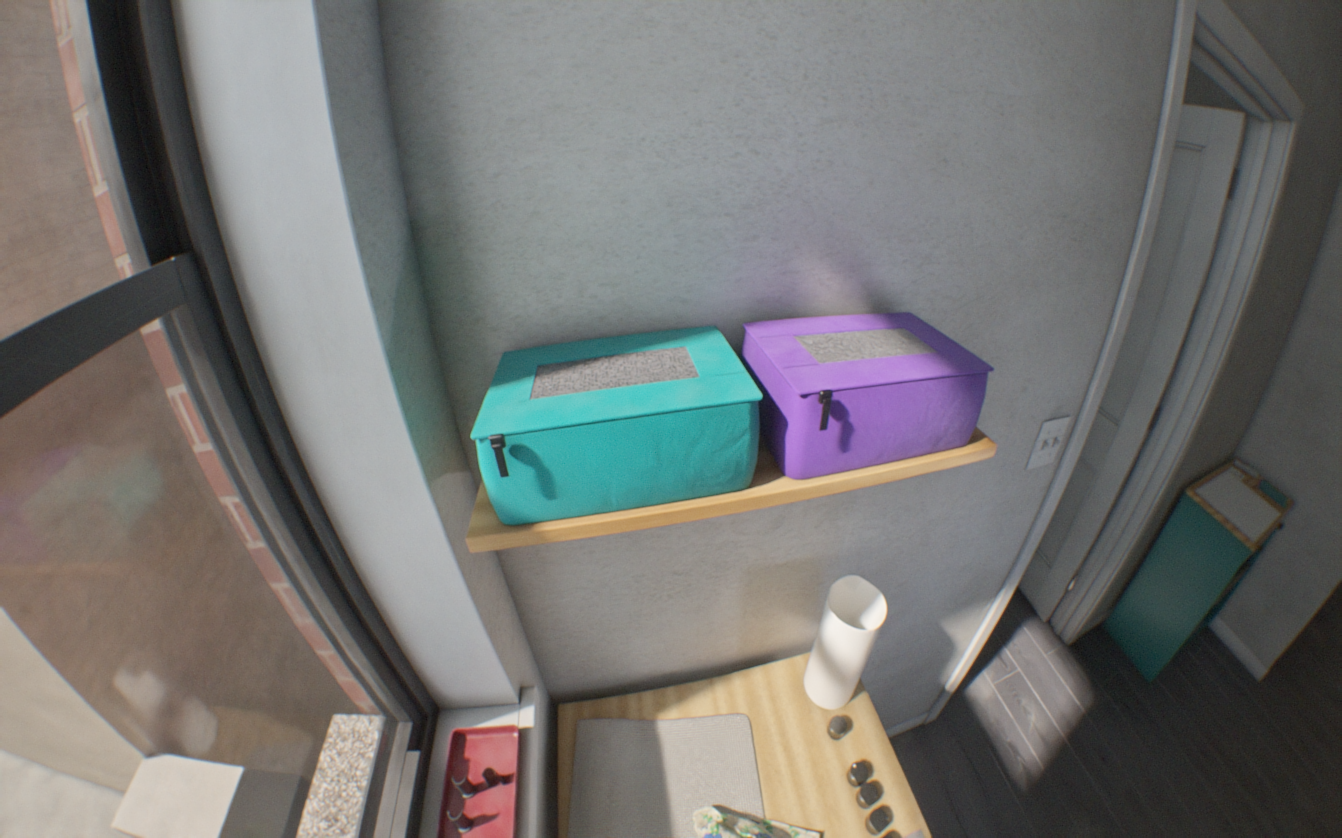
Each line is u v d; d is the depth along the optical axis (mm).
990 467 801
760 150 463
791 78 429
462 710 639
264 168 268
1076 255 597
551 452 375
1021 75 445
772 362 452
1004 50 428
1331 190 647
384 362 371
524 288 491
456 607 531
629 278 509
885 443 441
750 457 417
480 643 572
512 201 444
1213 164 757
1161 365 1069
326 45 248
